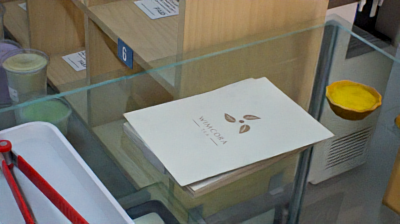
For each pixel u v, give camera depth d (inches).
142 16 47.38
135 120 29.40
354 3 84.52
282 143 28.69
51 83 60.01
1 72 55.46
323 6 42.53
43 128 28.70
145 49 43.43
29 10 60.04
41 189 25.36
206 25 37.77
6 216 24.68
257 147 28.35
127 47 43.62
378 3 93.59
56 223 24.55
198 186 26.29
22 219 24.61
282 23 41.23
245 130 29.35
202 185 26.35
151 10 48.14
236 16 38.71
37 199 25.55
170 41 44.56
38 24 61.31
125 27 45.81
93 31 49.41
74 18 63.13
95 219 24.86
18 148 28.07
